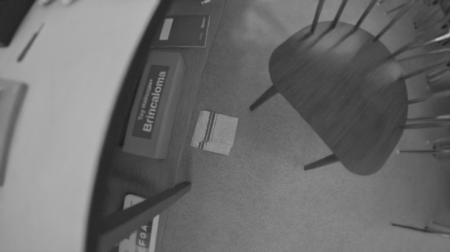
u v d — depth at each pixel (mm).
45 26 190
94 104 160
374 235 779
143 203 394
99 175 154
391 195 820
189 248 809
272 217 832
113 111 162
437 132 880
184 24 775
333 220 814
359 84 468
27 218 136
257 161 889
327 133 442
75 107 160
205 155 901
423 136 879
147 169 657
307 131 911
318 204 835
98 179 153
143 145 564
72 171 147
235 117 935
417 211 785
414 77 966
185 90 715
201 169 887
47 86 168
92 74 167
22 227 134
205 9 799
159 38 763
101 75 166
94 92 163
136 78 189
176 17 786
